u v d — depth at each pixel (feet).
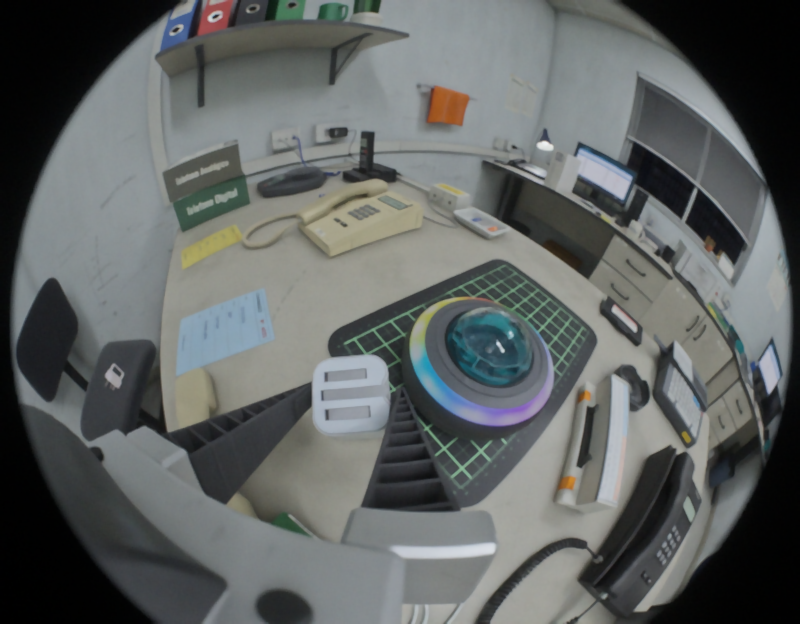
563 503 0.509
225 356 0.791
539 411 0.553
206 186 1.369
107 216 1.089
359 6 0.880
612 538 0.369
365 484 0.582
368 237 1.330
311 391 0.446
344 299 1.055
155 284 2.145
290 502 0.511
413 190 2.138
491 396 0.543
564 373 0.875
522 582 0.355
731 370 1.348
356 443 0.662
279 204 1.759
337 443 0.655
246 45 0.809
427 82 2.556
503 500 0.560
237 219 1.572
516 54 2.500
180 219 1.369
